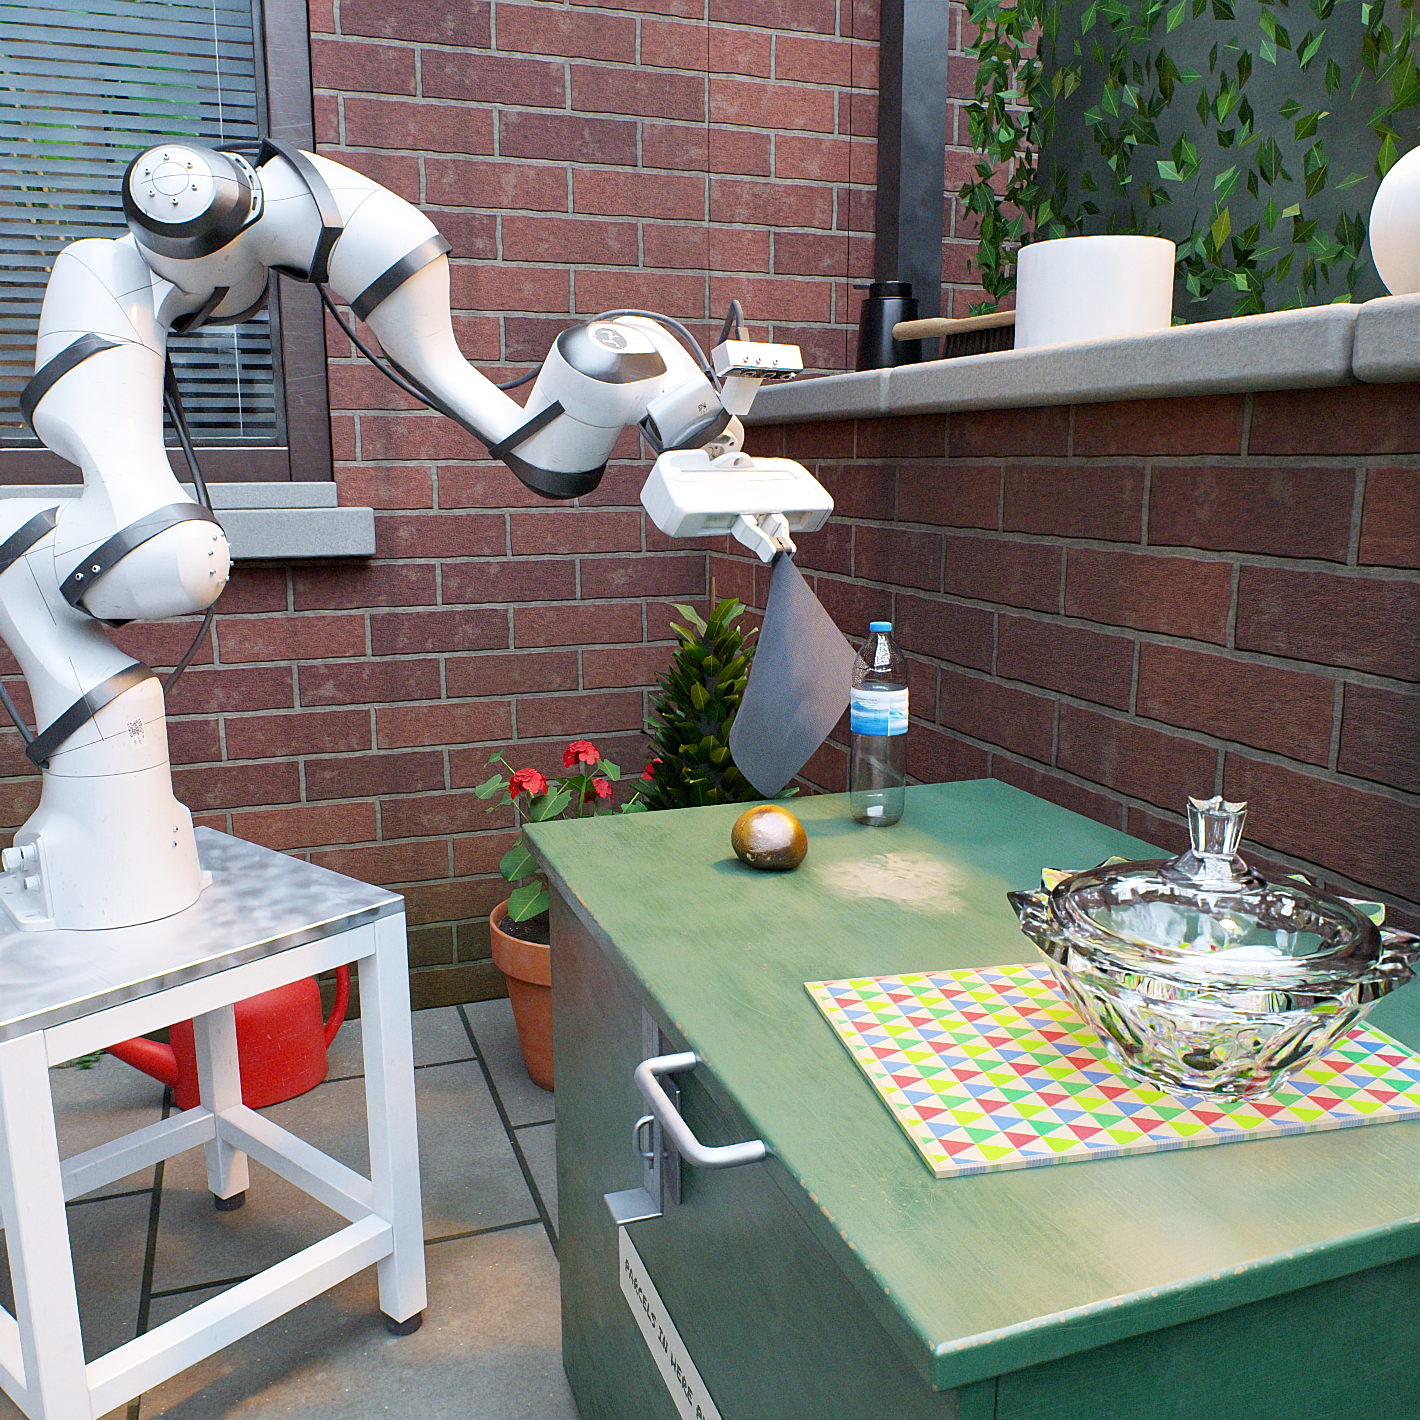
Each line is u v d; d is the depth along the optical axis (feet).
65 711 3.688
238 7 6.145
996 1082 2.118
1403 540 2.774
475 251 6.271
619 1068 3.070
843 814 3.780
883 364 5.578
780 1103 2.076
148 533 3.595
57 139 6.003
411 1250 4.283
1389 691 2.837
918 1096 2.072
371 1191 4.403
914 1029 2.318
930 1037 2.286
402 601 6.475
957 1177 1.858
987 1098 2.065
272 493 6.044
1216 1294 1.632
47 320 3.709
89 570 3.583
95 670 3.725
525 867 5.972
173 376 4.326
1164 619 3.530
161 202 3.581
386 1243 4.202
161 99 6.358
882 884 3.153
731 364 3.728
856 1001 2.440
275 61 5.886
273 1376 4.128
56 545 3.597
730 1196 2.355
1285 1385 1.787
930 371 4.468
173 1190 5.195
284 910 3.938
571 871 3.260
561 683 6.841
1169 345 3.314
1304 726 3.079
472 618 6.612
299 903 4.001
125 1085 6.078
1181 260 4.910
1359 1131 1.976
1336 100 4.232
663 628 6.977
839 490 5.402
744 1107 2.071
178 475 6.084
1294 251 4.281
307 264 3.926
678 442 3.987
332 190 3.833
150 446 3.752
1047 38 5.686
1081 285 4.004
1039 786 4.159
